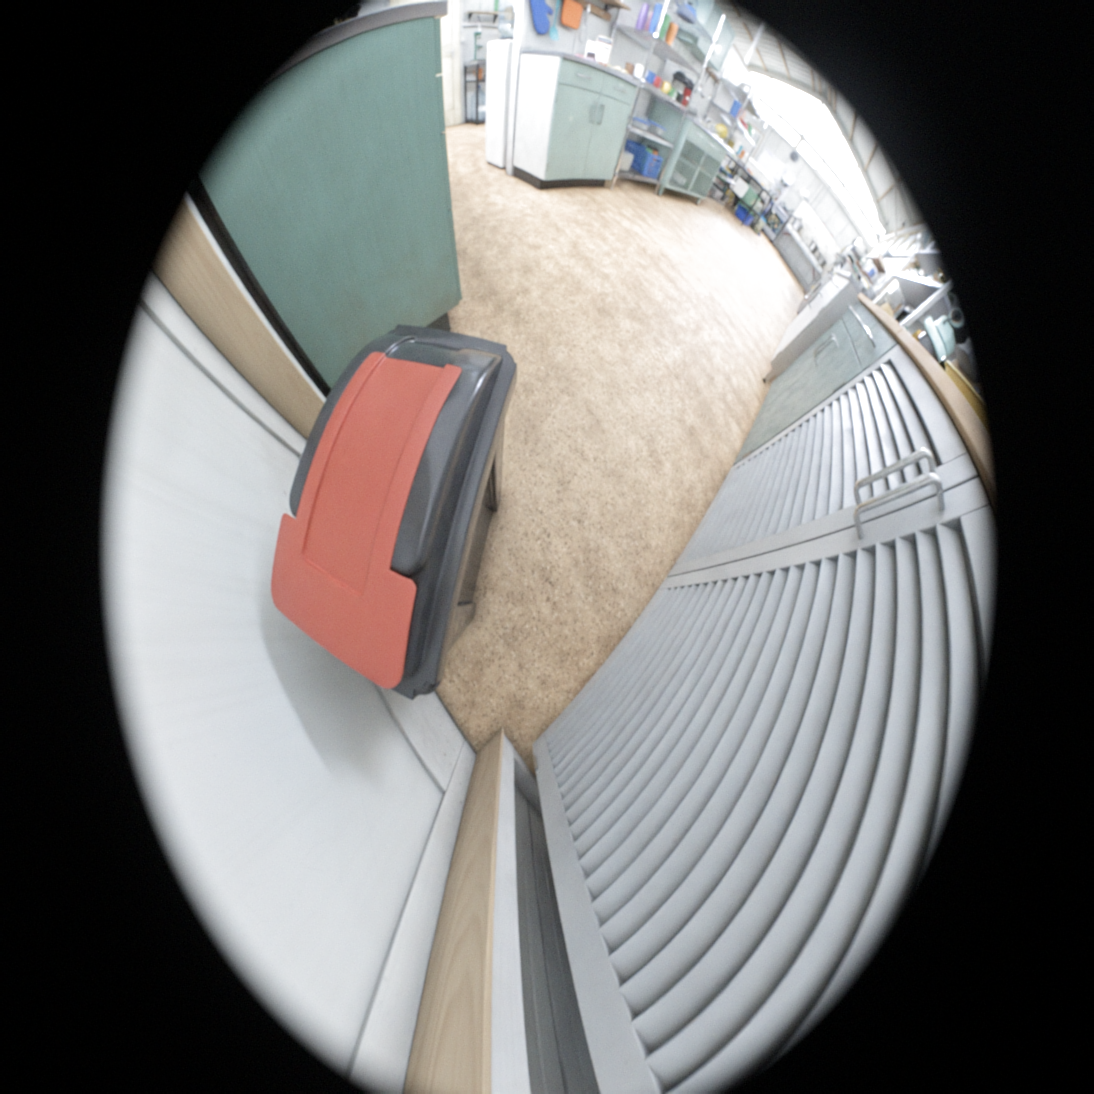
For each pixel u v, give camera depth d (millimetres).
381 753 312
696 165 1224
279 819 91
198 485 105
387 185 278
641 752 303
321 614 189
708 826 150
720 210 2098
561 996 130
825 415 350
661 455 878
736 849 114
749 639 279
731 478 756
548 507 772
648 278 1100
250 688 131
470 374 267
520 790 586
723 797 160
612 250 1099
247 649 147
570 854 234
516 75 486
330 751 214
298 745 168
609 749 358
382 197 293
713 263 1407
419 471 223
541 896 305
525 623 709
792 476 387
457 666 658
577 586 749
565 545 762
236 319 142
